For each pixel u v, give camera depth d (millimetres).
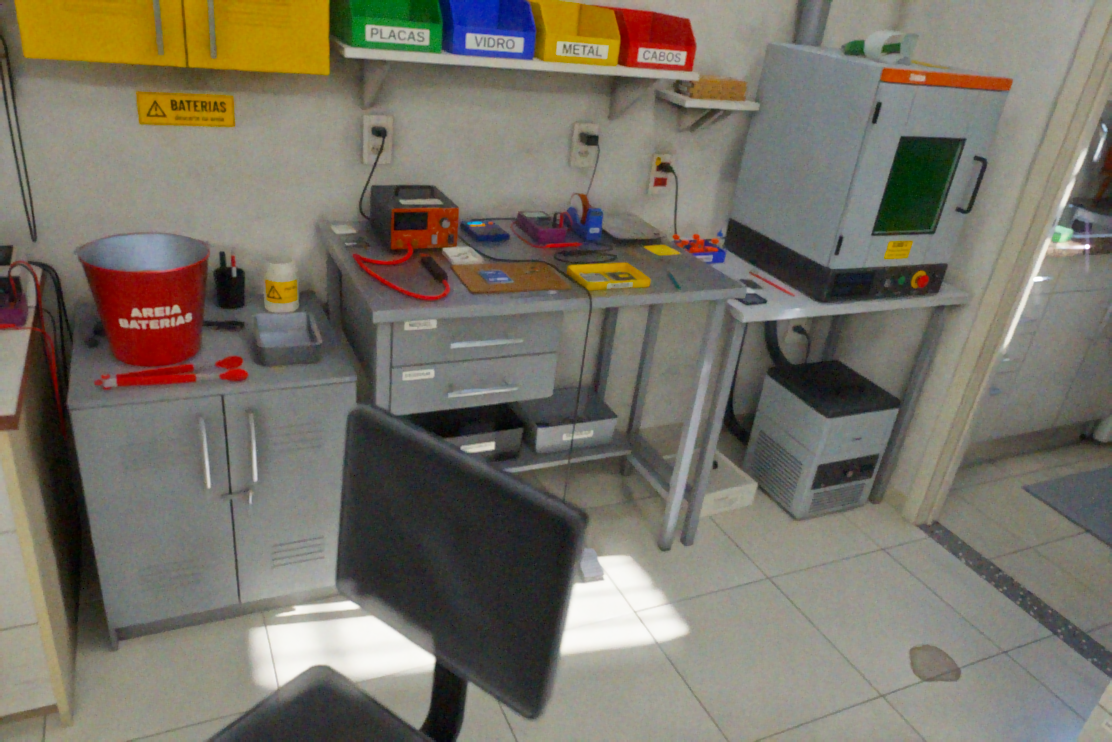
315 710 1244
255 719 1226
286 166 2016
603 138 2345
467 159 2203
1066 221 3218
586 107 2279
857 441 2585
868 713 1985
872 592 2392
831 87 2086
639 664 2038
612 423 2507
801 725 1929
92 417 1598
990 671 2161
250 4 1614
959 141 2145
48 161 1800
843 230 2102
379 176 2124
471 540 1079
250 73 1888
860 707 1999
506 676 1094
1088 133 2154
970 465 3132
